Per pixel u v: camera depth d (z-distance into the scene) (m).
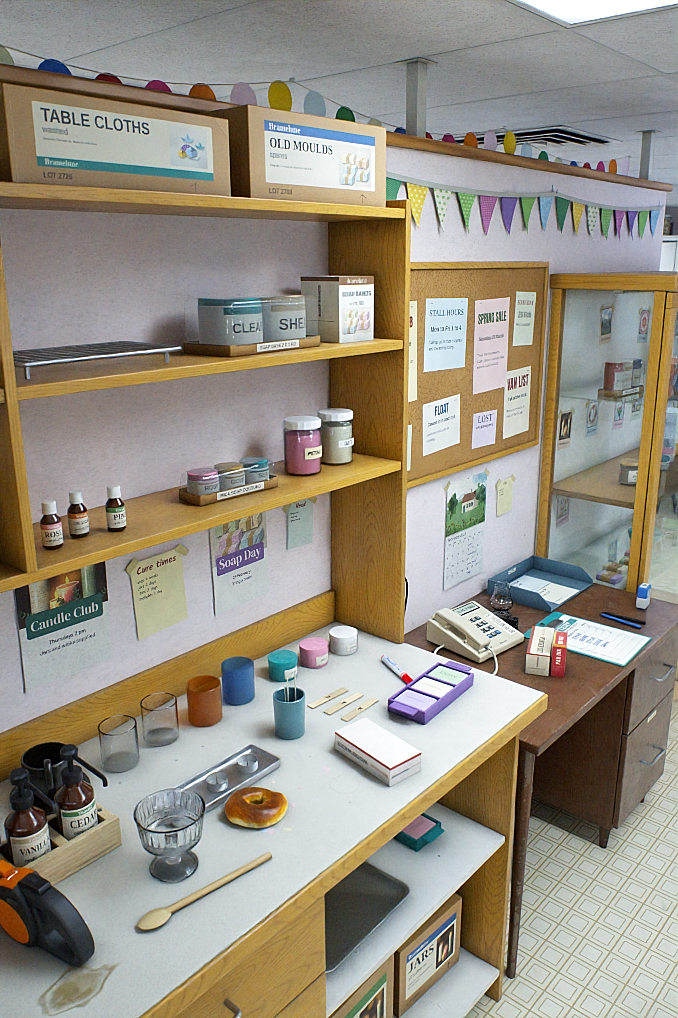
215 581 1.846
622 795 2.516
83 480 1.548
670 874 2.509
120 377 1.303
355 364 1.948
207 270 1.679
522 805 1.989
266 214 1.587
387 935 1.652
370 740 1.565
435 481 2.458
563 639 2.214
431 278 2.237
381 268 1.838
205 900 1.224
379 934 1.655
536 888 2.461
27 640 1.513
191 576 1.795
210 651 1.853
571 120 3.049
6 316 1.140
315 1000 1.391
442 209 2.228
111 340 1.539
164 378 1.368
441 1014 1.923
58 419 1.486
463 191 2.280
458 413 2.459
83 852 1.284
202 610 1.838
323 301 1.778
